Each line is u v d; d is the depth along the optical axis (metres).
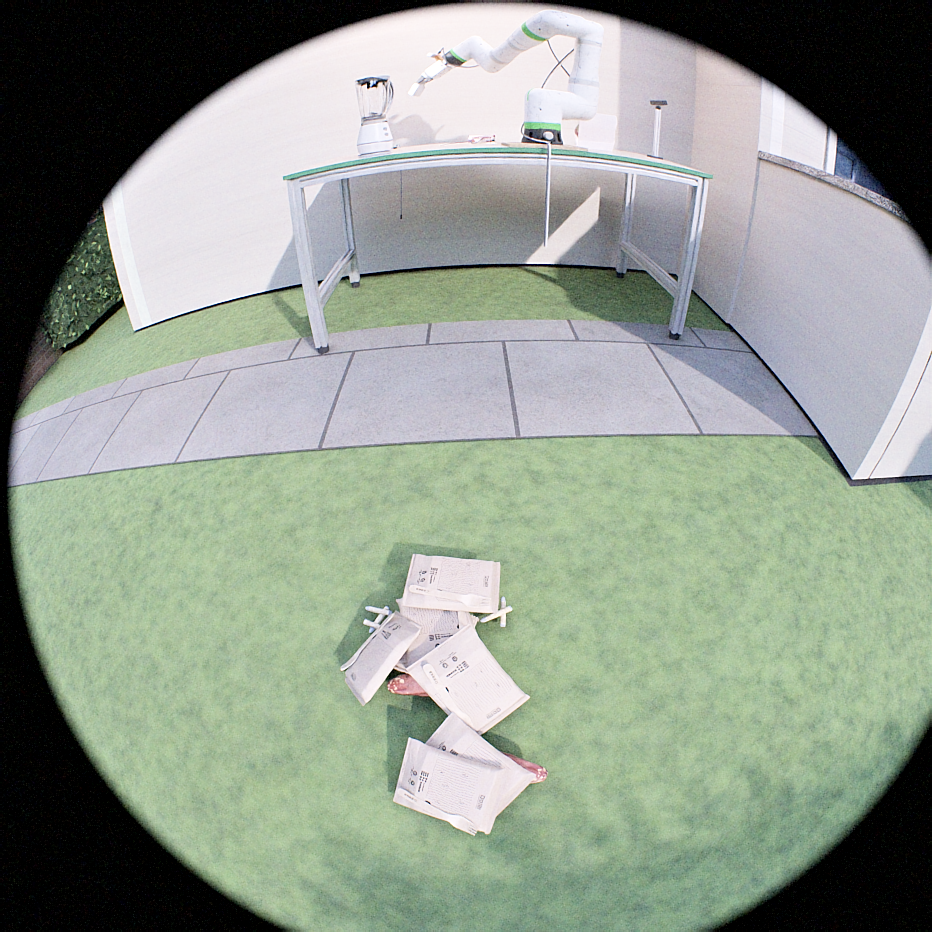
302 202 1.223
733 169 1.496
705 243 1.995
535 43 0.932
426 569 0.915
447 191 2.031
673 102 1.562
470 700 0.743
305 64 1.248
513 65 1.442
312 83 1.366
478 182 2.004
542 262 2.401
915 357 0.821
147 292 2.087
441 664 0.752
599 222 2.207
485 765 0.638
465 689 0.745
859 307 1.030
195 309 2.296
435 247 2.287
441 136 1.770
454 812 0.602
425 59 1.374
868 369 1.058
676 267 2.414
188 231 1.872
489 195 2.069
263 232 2.030
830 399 1.301
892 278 0.818
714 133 1.512
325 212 2.023
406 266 2.358
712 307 2.085
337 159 1.448
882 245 0.807
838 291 1.119
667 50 1.272
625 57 1.359
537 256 2.371
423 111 1.638
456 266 2.432
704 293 2.140
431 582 0.884
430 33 1.234
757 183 1.382
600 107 1.643
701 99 1.463
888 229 0.746
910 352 0.831
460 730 0.693
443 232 2.220
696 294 2.279
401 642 0.757
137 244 1.794
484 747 0.667
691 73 1.375
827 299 1.196
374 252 2.264
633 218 2.180
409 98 1.563
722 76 1.177
